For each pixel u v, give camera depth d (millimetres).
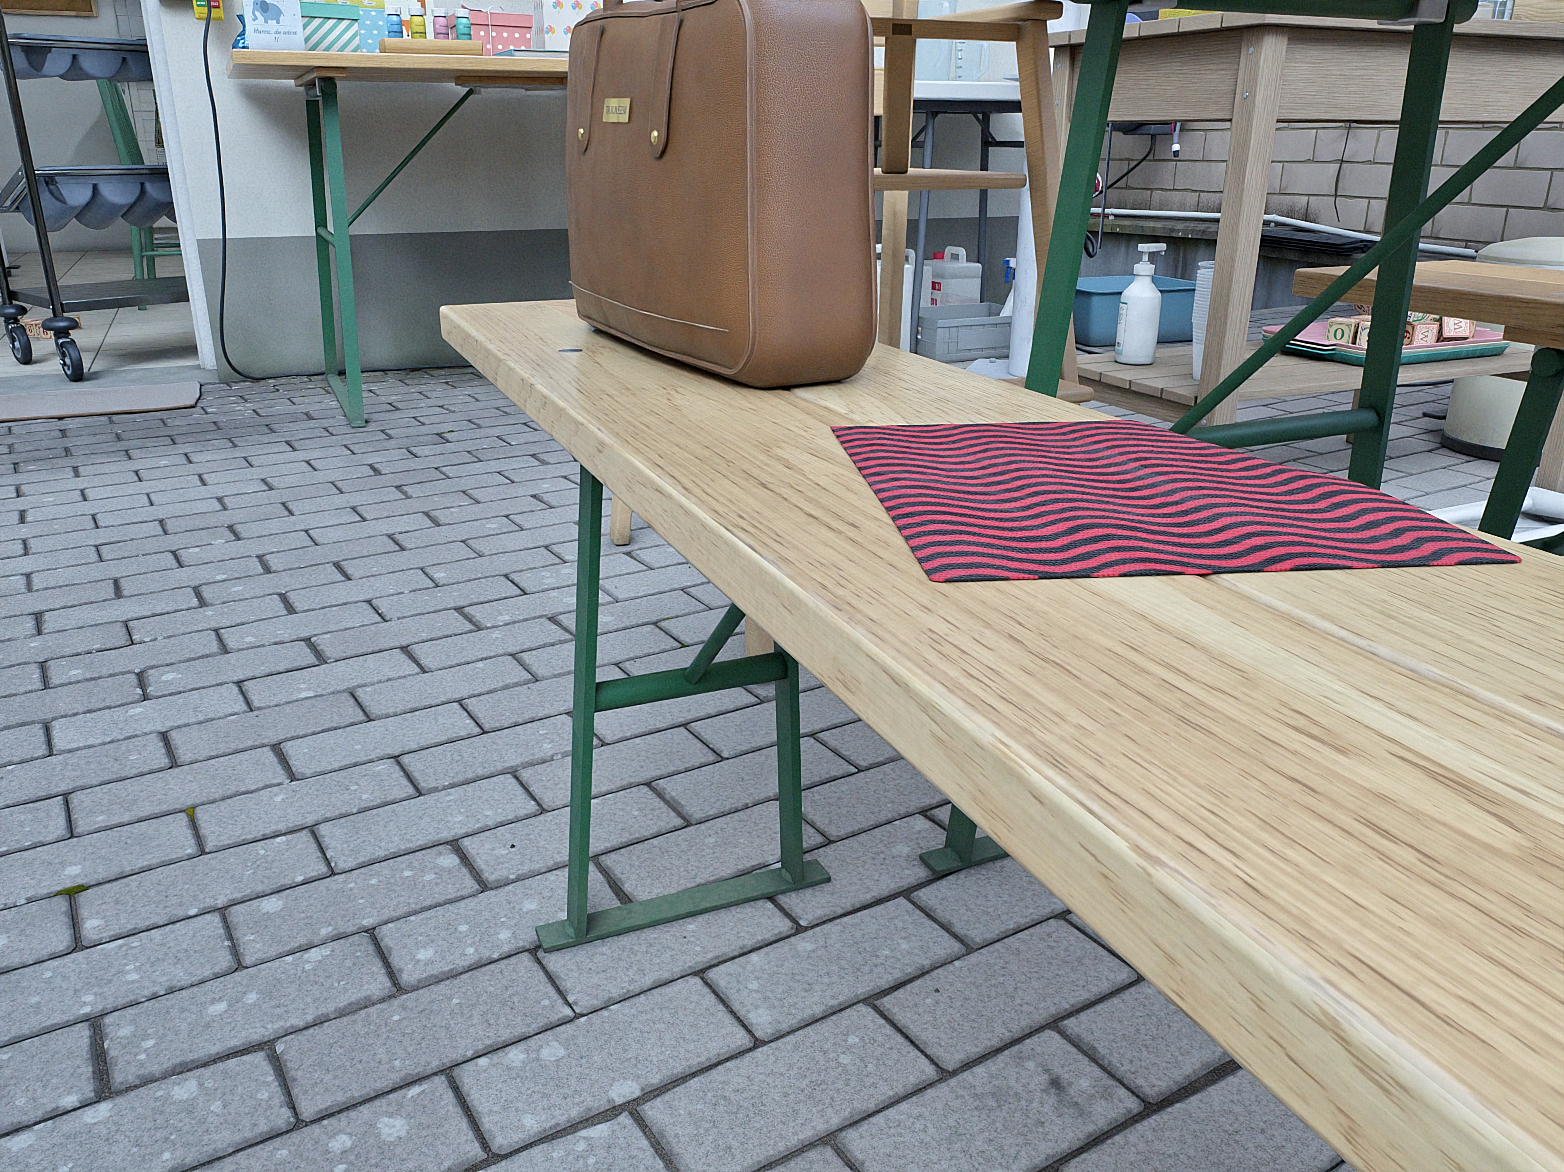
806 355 647
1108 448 534
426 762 1237
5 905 1006
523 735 1293
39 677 1430
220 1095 807
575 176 788
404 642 1529
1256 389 1848
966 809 295
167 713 1341
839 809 1152
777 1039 862
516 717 1332
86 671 1445
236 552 1860
